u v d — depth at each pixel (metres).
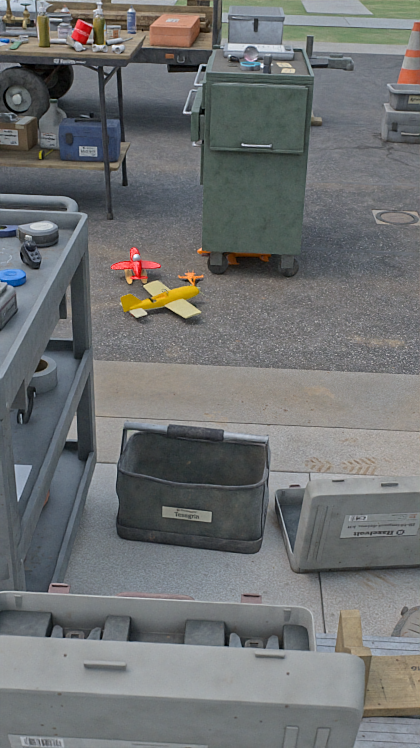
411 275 4.206
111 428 2.906
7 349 1.610
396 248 4.531
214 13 6.131
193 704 0.825
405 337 3.600
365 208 5.111
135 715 0.845
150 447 2.504
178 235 4.607
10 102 6.526
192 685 0.827
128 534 2.376
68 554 2.101
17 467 1.856
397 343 3.548
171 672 0.835
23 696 0.830
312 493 2.038
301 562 2.198
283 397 3.141
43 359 2.187
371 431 2.944
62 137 4.752
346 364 3.373
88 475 2.351
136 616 1.388
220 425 2.949
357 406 3.102
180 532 2.348
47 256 2.029
